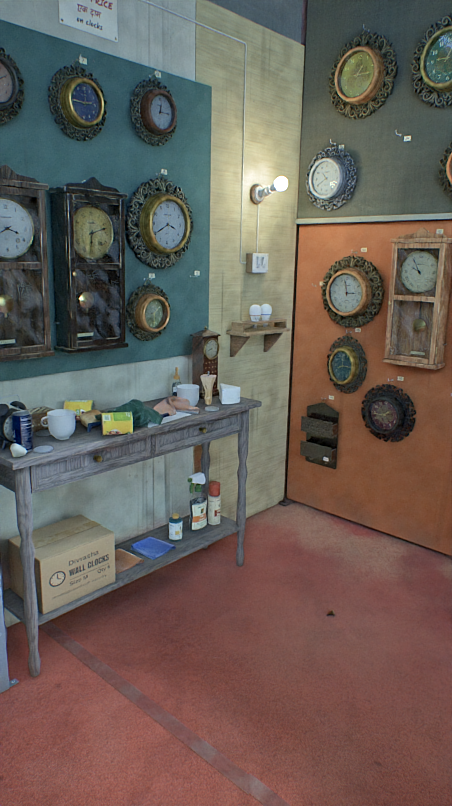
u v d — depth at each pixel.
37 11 1.905
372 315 2.860
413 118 2.578
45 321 1.988
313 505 3.325
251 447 3.136
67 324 2.079
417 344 2.734
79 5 2.002
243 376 2.984
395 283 2.666
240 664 2.052
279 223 2.978
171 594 2.472
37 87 1.936
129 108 2.205
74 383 2.257
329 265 3.003
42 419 1.917
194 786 1.574
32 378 2.123
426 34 2.449
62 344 2.122
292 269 3.123
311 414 3.208
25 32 1.876
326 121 2.868
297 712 1.839
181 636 2.198
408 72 2.561
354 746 1.714
